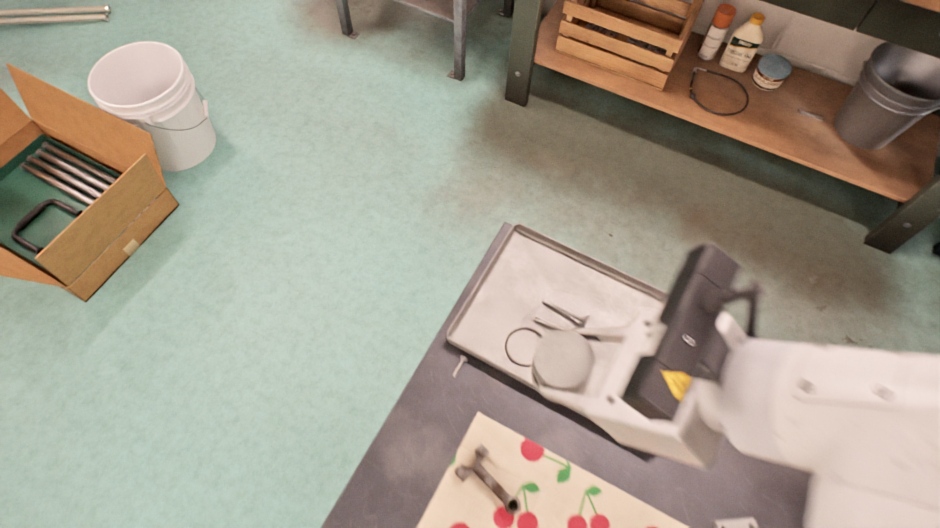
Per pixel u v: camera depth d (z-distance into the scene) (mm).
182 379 1752
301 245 1991
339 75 2400
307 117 2282
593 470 829
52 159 2112
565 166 2176
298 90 2354
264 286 1911
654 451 450
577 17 2004
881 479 297
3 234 1982
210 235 2007
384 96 2343
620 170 2170
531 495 810
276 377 1759
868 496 297
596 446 845
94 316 1851
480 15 2598
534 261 995
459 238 2013
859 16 1466
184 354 1792
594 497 810
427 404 873
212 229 2019
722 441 851
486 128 2265
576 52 2122
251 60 2437
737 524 780
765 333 1850
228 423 1689
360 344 1815
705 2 2196
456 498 807
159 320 1847
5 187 2079
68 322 1840
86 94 2330
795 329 1858
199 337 1820
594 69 2124
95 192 2041
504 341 921
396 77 2398
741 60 2082
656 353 362
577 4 1968
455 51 2268
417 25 2559
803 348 367
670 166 2182
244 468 1628
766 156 2212
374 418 1701
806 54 2162
